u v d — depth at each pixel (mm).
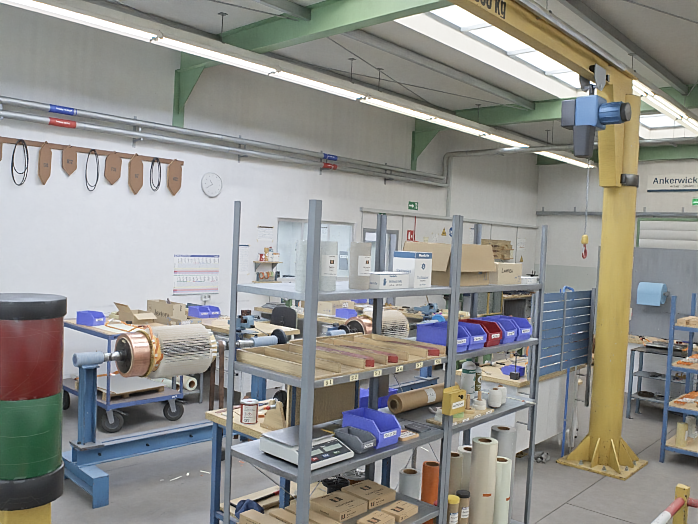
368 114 10788
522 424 5163
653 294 7003
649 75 8210
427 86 9488
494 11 3760
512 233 14700
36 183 6839
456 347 3206
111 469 4877
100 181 7382
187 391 6905
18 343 498
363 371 2700
